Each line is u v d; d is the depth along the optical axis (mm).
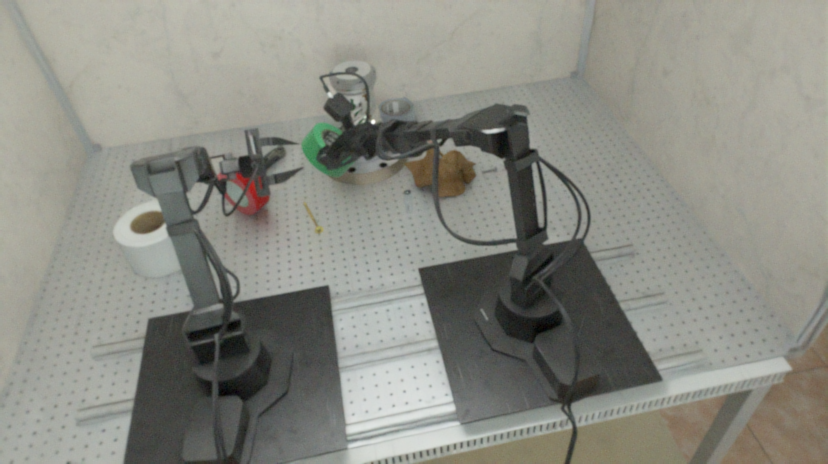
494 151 920
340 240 1424
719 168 1301
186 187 939
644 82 1546
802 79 1032
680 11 1341
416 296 1270
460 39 1753
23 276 1307
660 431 1737
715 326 1188
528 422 1063
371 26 1672
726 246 1326
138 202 1569
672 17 1375
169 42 1590
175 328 1210
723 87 1240
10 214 1301
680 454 1685
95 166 1696
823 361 2142
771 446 1927
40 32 1511
